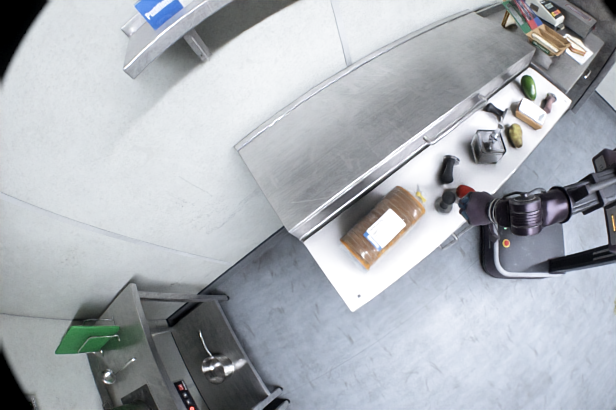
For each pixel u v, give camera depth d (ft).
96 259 2.495
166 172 2.441
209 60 1.699
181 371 4.604
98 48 1.031
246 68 2.087
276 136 2.573
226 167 3.022
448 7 2.606
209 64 1.817
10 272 1.348
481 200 1.569
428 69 2.391
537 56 2.309
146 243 3.019
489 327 4.002
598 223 3.720
